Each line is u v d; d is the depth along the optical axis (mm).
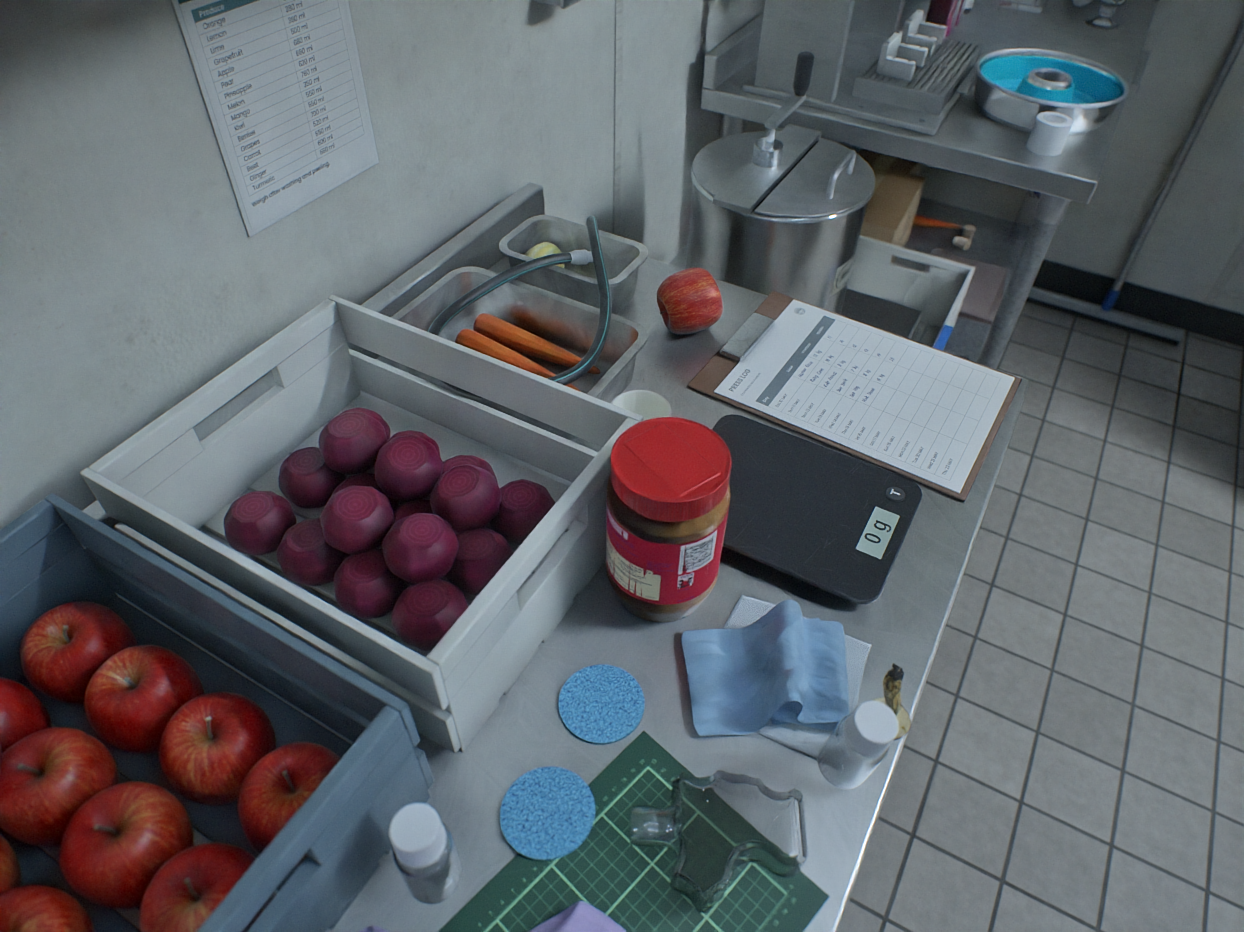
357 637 577
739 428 880
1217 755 1599
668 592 683
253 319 864
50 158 632
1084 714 1656
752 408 923
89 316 706
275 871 465
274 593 609
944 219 2575
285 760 565
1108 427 2249
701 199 1256
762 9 1748
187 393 825
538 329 997
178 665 623
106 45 637
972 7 1909
